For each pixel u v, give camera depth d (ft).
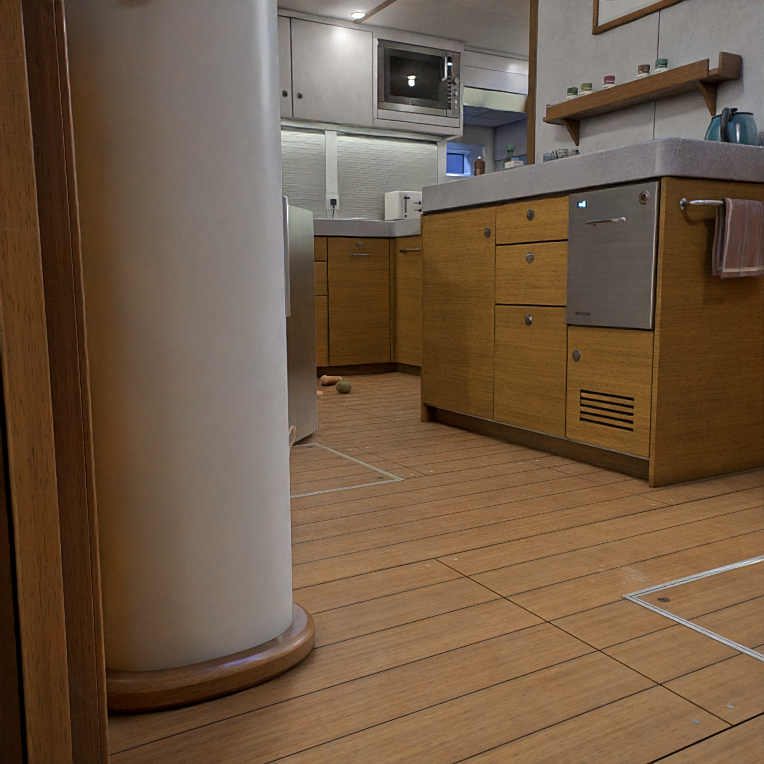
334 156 15.316
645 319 6.923
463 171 19.531
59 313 2.451
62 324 2.459
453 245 9.457
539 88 10.669
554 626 4.255
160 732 3.298
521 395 8.545
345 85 14.583
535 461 8.097
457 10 13.984
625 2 9.265
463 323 9.394
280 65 13.906
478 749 3.156
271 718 3.389
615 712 3.420
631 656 3.920
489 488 7.061
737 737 3.241
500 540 5.653
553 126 10.483
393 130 15.816
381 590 4.759
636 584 4.833
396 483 7.259
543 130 10.657
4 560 2.453
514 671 3.773
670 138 6.626
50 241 2.415
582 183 7.456
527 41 15.834
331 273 14.959
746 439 7.641
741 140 7.378
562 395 7.977
